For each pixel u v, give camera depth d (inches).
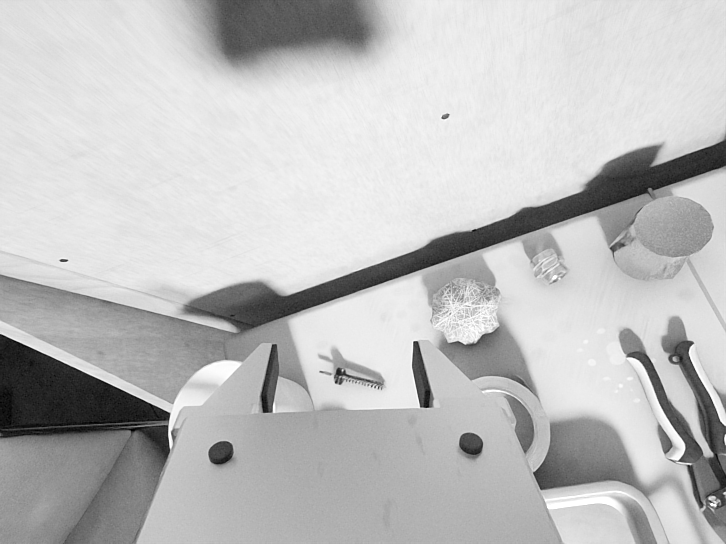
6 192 14.60
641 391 21.25
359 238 23.71
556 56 14.92
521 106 16.83
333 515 4.23
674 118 20.52
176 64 11.75
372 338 25.47
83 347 21.22
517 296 23.80
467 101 15.79
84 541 39.07
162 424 45.96
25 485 34.26
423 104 15.35
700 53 16.80
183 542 4.04
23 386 69.21
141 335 24.74
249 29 11.33
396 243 25.50
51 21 10.18
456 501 4.36
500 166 20.46
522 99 16.47
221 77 12.41
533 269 23.37
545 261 22.61
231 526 4.15
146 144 14.01
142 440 42.50
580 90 16.89
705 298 21.48
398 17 12.05
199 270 22.61
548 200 25.24
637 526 19.85
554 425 21.88
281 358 26.75
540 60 14.89
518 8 12.80
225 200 17.64
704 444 20.17
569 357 22.41
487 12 12.64
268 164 16.24
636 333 21.88
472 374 23.48
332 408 25.13
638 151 22.55
